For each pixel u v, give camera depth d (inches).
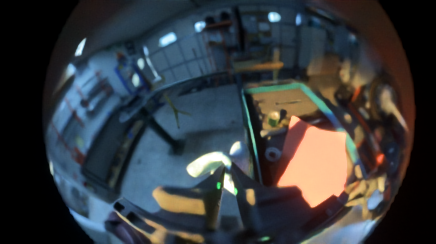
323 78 81.41
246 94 23.29
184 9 58.29
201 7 60.01
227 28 75.31
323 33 50.40
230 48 73.56
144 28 55.92
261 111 18.09
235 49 74.47
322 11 36.28
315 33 53.73
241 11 64.53
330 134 10.66
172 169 41.95
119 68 44.73
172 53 92.11
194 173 4.15
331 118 12.05
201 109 76.23
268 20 65.81
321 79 80.24
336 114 44.03
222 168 3.50
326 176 6.89
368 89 34.22
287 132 13.00
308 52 75.05
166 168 42.52
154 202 27.33
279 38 82.09
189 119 69.86
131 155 50.77
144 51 79.11
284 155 11.05
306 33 64.49
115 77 48.63
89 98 22.92
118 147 47.91
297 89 21.29
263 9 60.84
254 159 23.83
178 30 74.41
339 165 6.84
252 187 2.15
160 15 49.00
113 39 30.65
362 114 17.84
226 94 85.86
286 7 54.06
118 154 42.10
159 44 81.31
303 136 12.20
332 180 6.07
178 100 97.28
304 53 82.34
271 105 18.78
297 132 12.68
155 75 107.34
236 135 52.23
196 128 61.66
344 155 7.29
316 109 15.27
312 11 42.27
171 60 98.00
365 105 20.04
